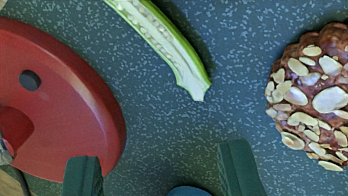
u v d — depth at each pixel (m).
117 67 0.371
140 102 0.386
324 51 0.280
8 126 0.402
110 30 0.349
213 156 0.397
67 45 0.375
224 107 0.358
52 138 0.423
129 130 0.414
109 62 0.370
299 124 0.321
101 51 0.366
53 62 0.368
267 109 0.326
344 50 0.275
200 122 0.377
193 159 0.408
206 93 0.355
